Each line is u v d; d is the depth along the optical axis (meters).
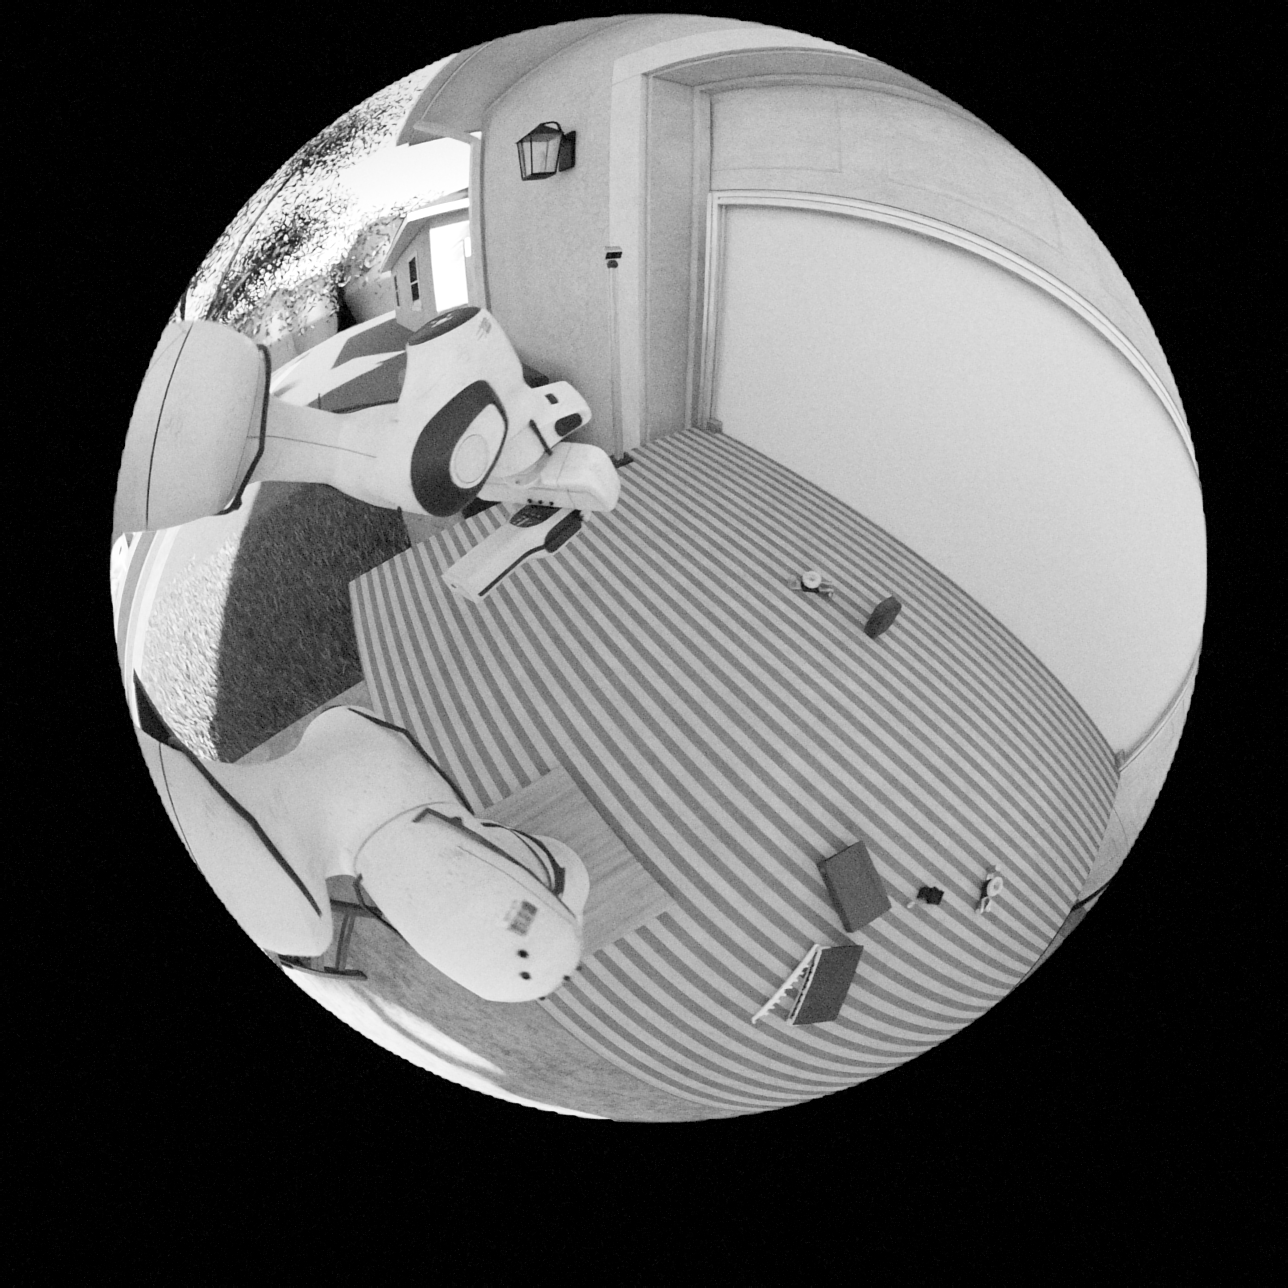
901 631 0.733
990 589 0.739
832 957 0.300
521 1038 0.433
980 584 0.762
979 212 0.334
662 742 0.592
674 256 1.011
